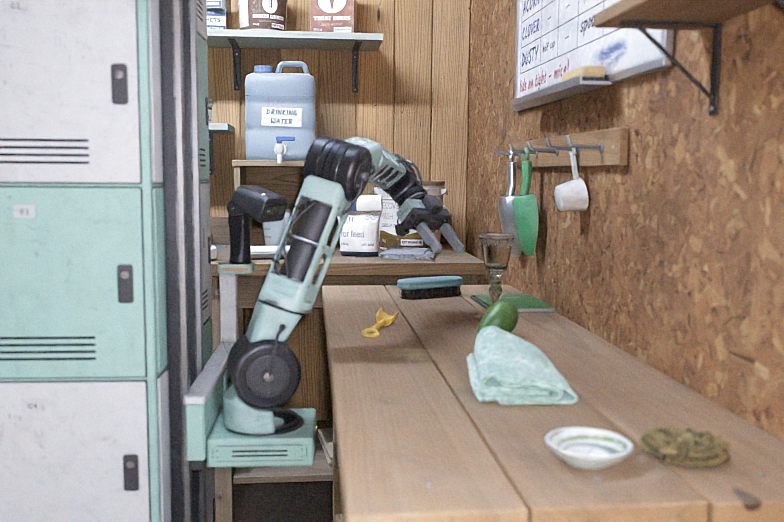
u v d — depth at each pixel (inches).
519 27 83.05
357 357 53.53
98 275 46.41
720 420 40.43
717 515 30.35
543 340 59.44
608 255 59.83
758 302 39.83
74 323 46.63
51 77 44.97
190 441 50.27
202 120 63.51
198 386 52.17
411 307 73.49
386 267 89.38
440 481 32.16
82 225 46.02
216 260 90.40
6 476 47.38
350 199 54.56
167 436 50.27
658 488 31.62
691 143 46.77
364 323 65.56
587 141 62.21
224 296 65.44
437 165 112.37
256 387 51.70
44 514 47.80
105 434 47.50
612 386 46.74
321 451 100.55
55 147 45.41
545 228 75.76
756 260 40.00
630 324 55.76
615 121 58.38
